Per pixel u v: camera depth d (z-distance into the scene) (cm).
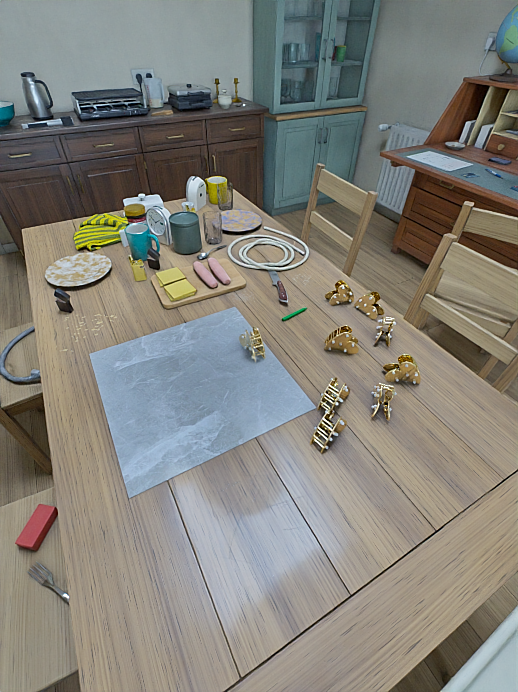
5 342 127.5
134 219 121.3
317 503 59.1
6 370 117.7
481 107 203.3
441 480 62.3
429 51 238.5
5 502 130.7
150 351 84.5
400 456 65.5
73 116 217.3
